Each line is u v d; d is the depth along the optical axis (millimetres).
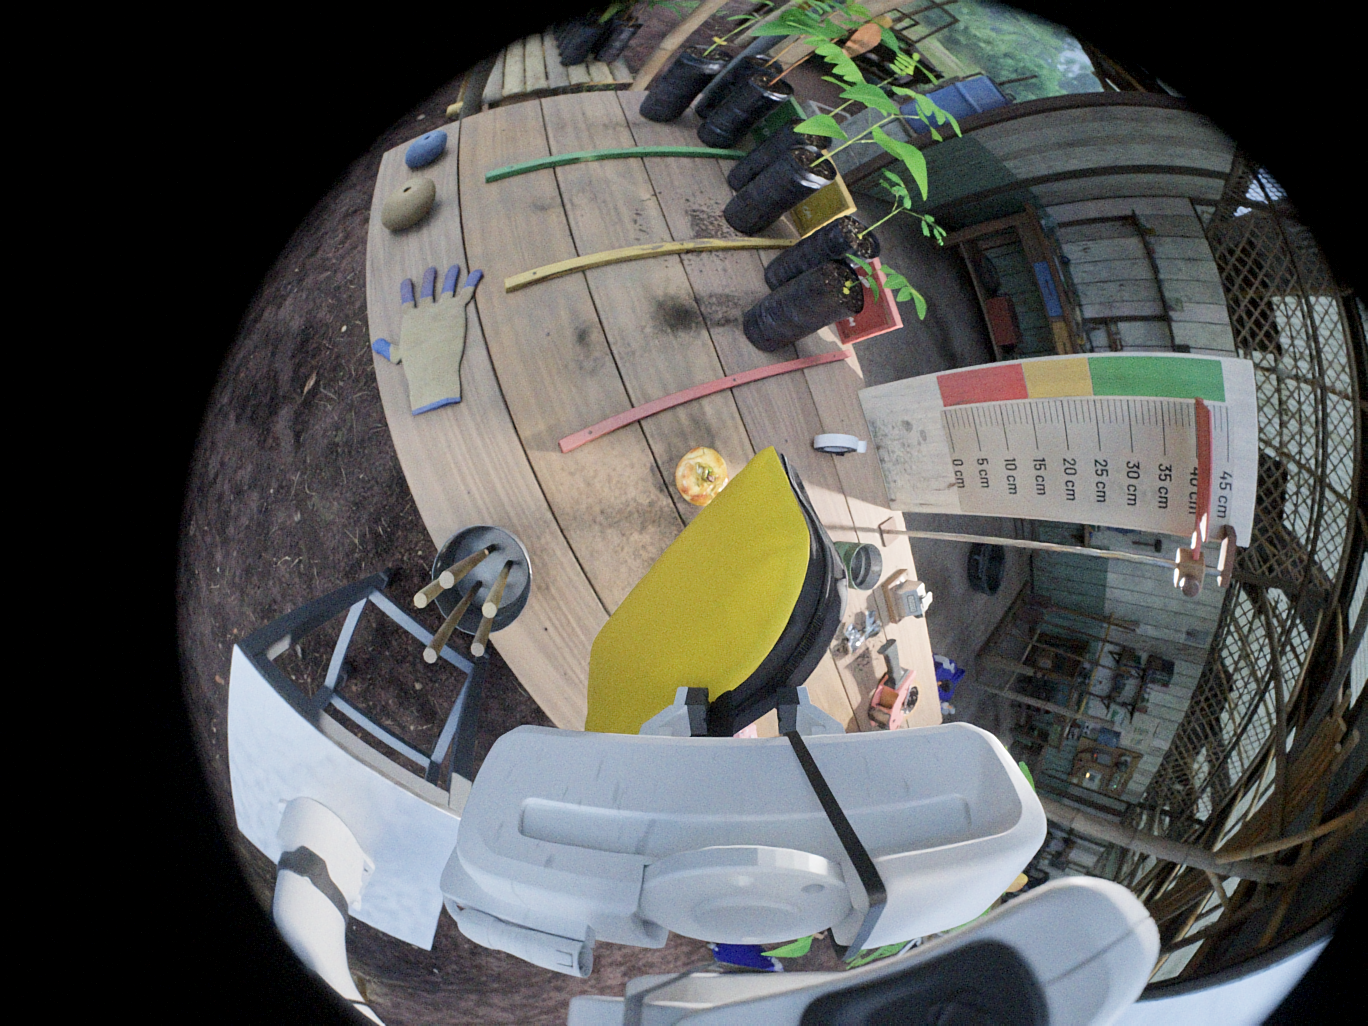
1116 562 2921
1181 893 1374
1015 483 554
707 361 481
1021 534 3285
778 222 483
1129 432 370
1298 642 1670
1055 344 1936
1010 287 2236
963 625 2845
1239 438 240
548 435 371
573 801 96
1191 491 334
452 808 314
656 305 410
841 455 674
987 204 1609
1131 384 331
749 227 433
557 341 344
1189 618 2479
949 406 560
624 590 472
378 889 183
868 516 747
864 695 835
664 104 219
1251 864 526
